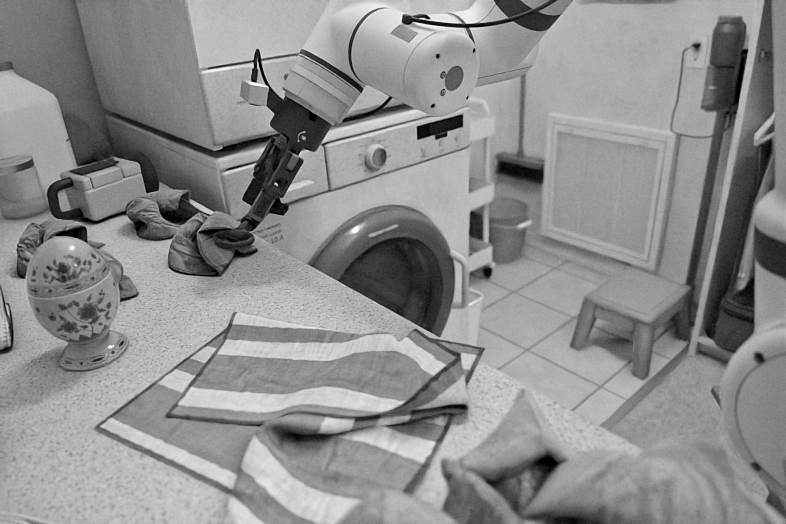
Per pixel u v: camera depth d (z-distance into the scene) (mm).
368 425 495
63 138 1165
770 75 1699
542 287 2529
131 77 1261
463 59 656
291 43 1077
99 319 594
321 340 623
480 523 356
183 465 478
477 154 2779
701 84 2029
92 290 580
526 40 718
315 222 1244
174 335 664
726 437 1668
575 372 1989
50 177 1163
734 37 1731
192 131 1090
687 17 1987
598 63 2304
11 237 973
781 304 392
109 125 1530
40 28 1471
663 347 2083
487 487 357
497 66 747
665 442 350
